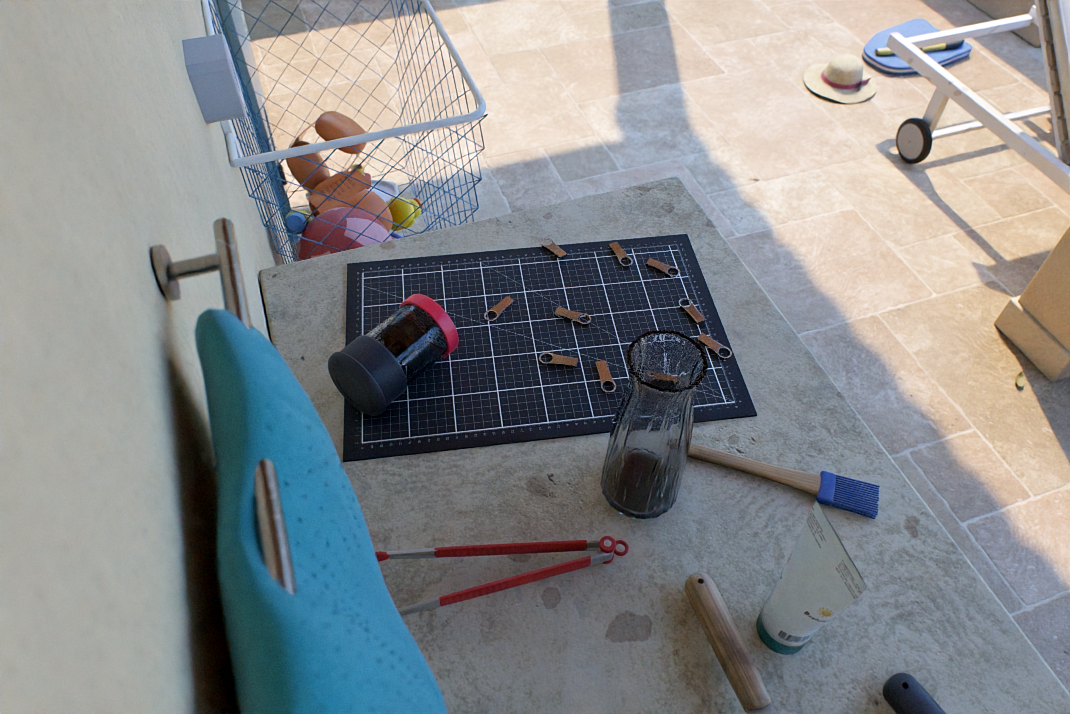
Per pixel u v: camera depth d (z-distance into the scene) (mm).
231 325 390
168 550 310
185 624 306
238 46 1867
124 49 508
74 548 222
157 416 347
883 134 2744
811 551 615
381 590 467
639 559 754
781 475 804
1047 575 1705
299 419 378
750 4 3338
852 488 794
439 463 821
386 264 1007
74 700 198
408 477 810
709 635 686
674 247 1032
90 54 408
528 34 3160
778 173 2598
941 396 2014
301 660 287
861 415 1973
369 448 828
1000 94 2914
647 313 956
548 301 968
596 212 1080
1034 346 2064
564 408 864
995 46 3136
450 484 805
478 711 665
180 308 462
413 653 453
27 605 187
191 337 471
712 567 750
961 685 682
